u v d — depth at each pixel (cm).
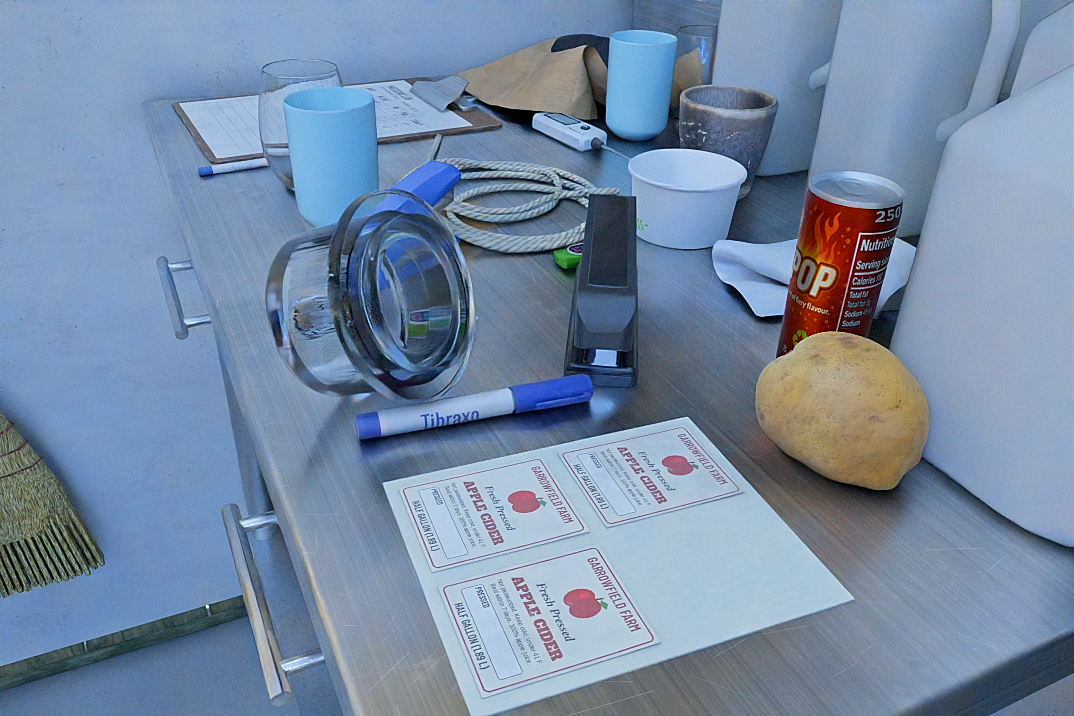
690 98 80.7
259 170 84.9
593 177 85.8
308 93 71.5
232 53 108.4
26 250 109.1
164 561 140.1
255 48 109.2
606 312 50.4
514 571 40.5
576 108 97.8
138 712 136.8
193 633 150.2
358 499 44.8
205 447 133.3
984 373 56.8
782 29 99.5
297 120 67.1
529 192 81.9
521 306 62.9
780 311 62.2
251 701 139.1
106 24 101.2
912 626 38.7
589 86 99.3
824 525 44.1
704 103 82.0
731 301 64.4
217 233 72.1
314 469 46.7
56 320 114.8
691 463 47.7
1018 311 58.1
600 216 60.3
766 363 57.2
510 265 68.5
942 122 82.4
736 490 45.8
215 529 141.3
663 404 52.8
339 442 48.8
